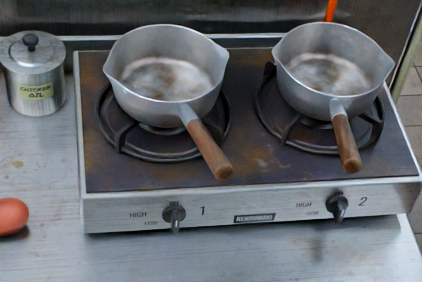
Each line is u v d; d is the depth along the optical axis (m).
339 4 1.509
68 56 1.459
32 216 1.262
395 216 1.349
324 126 1.299
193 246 1.260
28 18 1.418
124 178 1.182
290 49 1.305
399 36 1.602
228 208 1.229
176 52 1.284
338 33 1.312
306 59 1.336
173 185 1.184
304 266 1.259
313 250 1.282
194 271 1.229
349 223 1.327
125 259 1.229
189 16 1.473
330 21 1.456
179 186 1.184
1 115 1.396
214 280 1.222
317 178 1.226
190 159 1.212
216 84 1.172
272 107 1.315
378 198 1.274
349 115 1.233
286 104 1.325
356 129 1.304
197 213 1.226
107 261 1.222
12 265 1.198
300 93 1.207
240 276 1.233
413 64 2.869
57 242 1.235
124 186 1.172
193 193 1.186
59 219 1.264
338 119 1.133
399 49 1.631
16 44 1.349
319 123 1.298
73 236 1.246
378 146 1.287
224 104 1.310
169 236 1.267
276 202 1.237
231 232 1.286
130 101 1.157
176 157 1.221
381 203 1.287
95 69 1.329
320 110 1.216
